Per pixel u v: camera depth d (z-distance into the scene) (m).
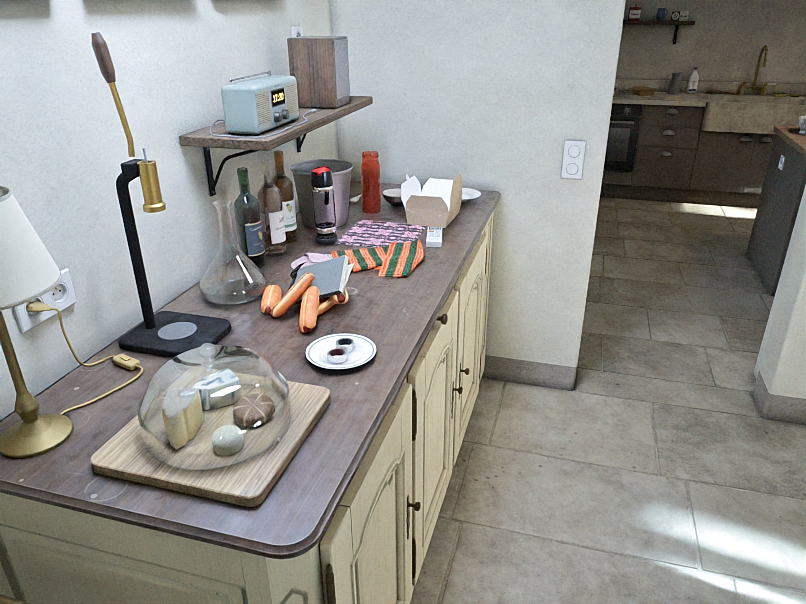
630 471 2.485
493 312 2.941
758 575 2.031
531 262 2.785
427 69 2.558
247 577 1.002
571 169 2.558
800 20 5.336
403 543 1.576
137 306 1.625
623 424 2.760
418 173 2.756
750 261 4.464
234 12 1.895
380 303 1.682
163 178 1.666
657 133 5.491
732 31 5.506
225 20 1.855
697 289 4.036
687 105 5.297
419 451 1.647
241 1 1.924
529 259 2.782
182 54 1.681
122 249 1.546
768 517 2.259
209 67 1.805
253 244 1.862
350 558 1.153
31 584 1.204
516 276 2.833
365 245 2.076
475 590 1.987
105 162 1.456
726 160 5.429
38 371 1.339
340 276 1.602
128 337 1.481
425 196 2.178
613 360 3.249
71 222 1.379
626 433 2.702
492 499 2.350
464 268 2.102
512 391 2.997
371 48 2.584
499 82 2.503
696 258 4.517
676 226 5.155
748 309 3.773
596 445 2.631
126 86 1.493
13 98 1.204
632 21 5.512
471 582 2.014
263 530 0.963
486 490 2.393
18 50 1.201
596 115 2.455
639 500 2.341
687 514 2.275
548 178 2.609
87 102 1.383
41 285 1.012
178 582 1.074
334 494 1.036
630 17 5.555
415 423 1.552
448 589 1.991
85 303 1.448
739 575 2.032
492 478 2.453
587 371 3.154
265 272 1.877
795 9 5.313
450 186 2.387
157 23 1.571
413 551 1.742
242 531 0.961
